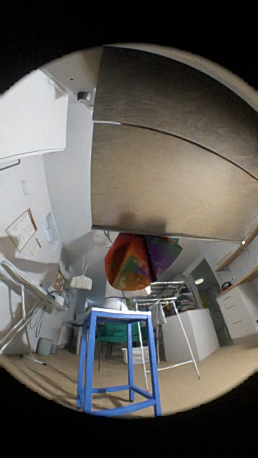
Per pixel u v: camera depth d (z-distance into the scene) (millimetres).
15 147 380
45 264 1743
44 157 1269
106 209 333
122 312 574
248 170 245
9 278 887
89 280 2452
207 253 2641
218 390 236
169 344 1314
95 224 366
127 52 81
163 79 124
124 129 201
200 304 2516
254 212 353
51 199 1726
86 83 118
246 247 1567
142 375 750
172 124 192
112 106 166
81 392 267
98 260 2885
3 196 771
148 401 223
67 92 562
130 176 274
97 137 208
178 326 1389
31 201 1258
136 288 310
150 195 310
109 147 226
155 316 1177
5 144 310
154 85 135
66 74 81
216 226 395
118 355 1927
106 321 720
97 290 4283
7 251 890
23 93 240
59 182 1556
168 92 143
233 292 1269
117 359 1535
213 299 4658
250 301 1036
